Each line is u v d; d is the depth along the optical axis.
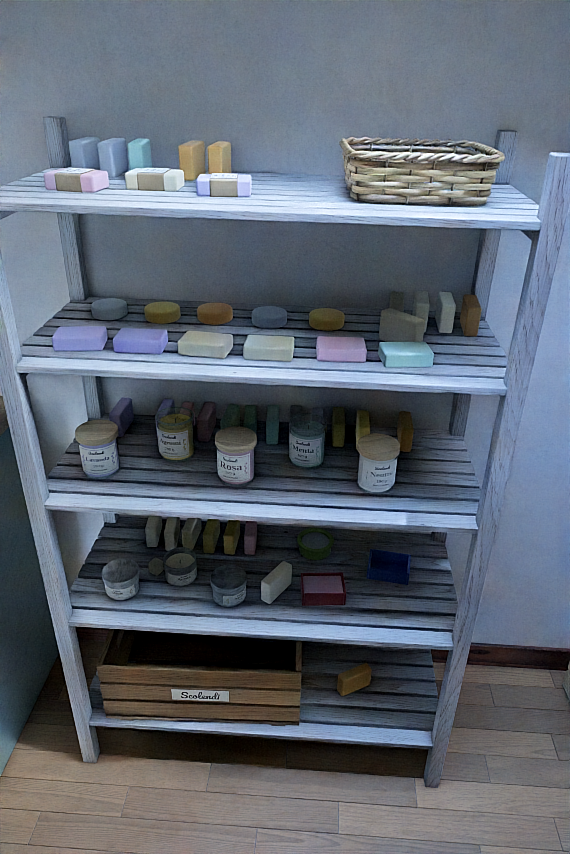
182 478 1.198
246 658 1.552
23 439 1.052
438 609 1.310
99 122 1.145
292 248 1.233
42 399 1.430
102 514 1.519
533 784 1.455
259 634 1.244
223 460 1.155
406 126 1.118
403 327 1.067
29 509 1.122
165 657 1.549
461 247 1.213
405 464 1.258
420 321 1.050
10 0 1.062
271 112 1.120
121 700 1.386
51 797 1.404
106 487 1.168
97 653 1.745
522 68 1.065
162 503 1.130
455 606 1.318
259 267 1.255
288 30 1.059
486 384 0.971
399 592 1.349
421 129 1.119
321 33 1.058
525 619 1.662
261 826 1.361
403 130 1.121
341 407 1.344
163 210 0.863
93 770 1.459
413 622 1.278
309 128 1.129
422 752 1.516
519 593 1.621
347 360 1.026
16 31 1.084
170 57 1.089
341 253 1.232
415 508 1.134
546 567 1.575
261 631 1.249
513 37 1.045
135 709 1.394
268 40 1.068
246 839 1.338
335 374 0.990
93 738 1.445
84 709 1.382
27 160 1.184
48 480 1.183
